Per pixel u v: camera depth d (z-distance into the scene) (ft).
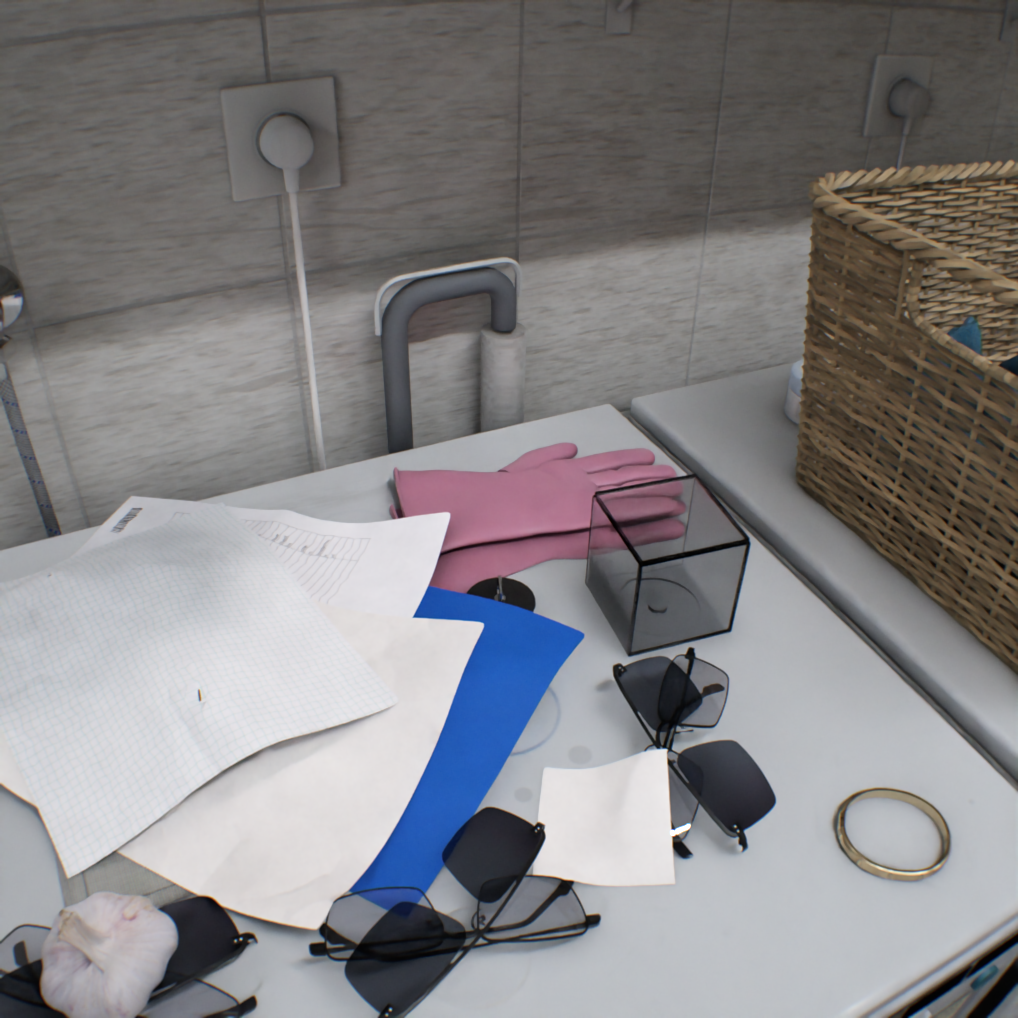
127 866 1.486
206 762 1.548
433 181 2.352
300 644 1.835
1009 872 1.502
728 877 1.515
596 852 1.544
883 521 2.189
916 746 1.744
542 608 2.062
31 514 2.351
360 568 2.127
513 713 1.720
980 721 1.808
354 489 2.416
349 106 2.144
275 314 2.365
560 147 2.453
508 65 2.257
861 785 1.670
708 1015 1.314
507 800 1.644
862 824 1.598
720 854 1.553
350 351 2.525
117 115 1.918
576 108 2.406
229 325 2.324
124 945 1.156
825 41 2.614
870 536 2.249
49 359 2.153
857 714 1.815
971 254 2.440
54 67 1.801
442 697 1.729
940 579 2.059
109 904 1.198
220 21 1.903
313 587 2.054
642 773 1.614
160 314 2.224
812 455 2.371
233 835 1.528
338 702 1.712
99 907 1.187
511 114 2.338
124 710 1.633
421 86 2.193
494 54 2.224
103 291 2.126
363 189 2.281
